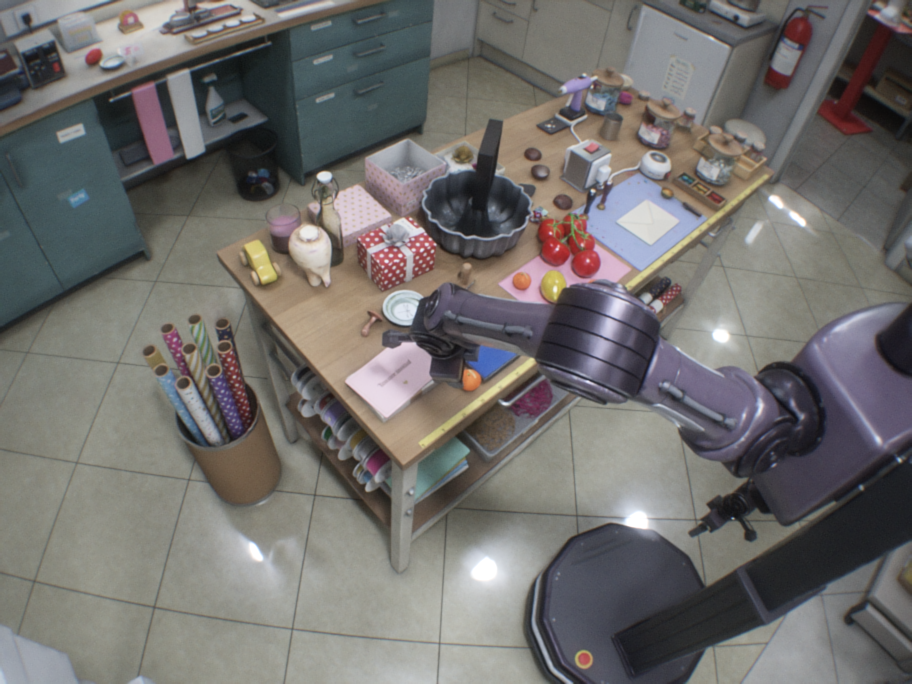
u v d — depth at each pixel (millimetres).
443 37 3645
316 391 1418
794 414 625
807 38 2566
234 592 1687
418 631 1666
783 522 741
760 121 3150
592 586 1532
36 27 1979
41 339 2200
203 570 1718
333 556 1789
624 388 462
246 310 2373
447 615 1702
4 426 1941
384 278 1242
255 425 1597
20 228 1934
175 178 2886
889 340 620
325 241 1166
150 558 1721
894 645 1567
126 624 1583
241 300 2404
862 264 2917
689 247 1644
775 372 664
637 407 2219
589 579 1544
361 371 1117
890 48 4066
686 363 517
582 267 1307
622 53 3057
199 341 1464
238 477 1694
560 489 1988
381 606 1704
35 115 1701
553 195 1535
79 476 1861
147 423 2016
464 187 1447
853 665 1615
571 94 1703
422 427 1077
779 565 835
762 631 1697
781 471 709
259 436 1650
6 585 1593
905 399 591
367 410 1091
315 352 1163
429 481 1627
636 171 1645
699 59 2690
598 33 3099
